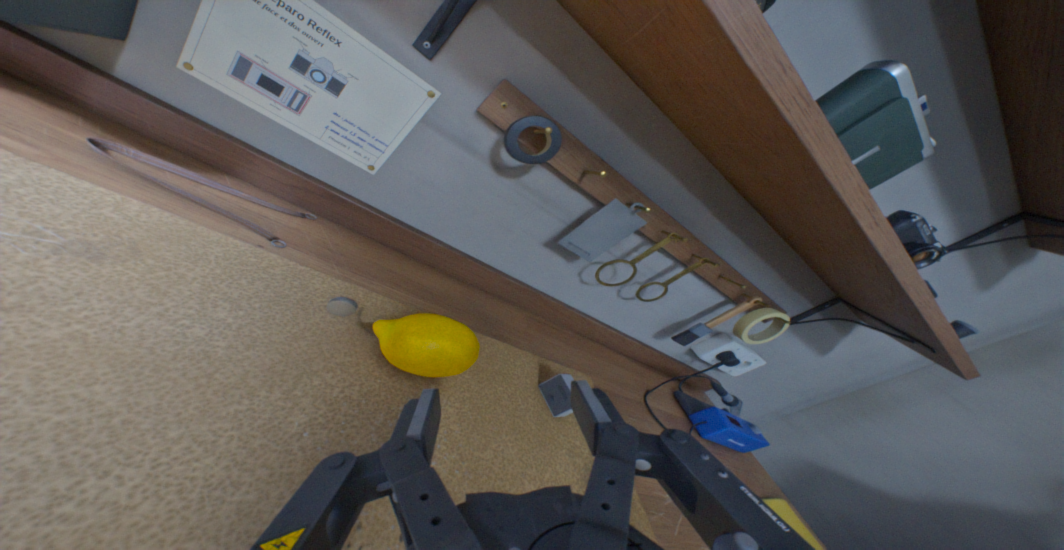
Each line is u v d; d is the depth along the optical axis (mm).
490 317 501
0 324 174
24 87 314
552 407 399
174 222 290
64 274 210
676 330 710
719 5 195
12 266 197
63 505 142
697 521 104
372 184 438
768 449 1044
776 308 663
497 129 404
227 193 367
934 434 834
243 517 172
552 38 347
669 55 273
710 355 727
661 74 314
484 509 93
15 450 146
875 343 813
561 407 391
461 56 351
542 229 507
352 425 243
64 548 134
